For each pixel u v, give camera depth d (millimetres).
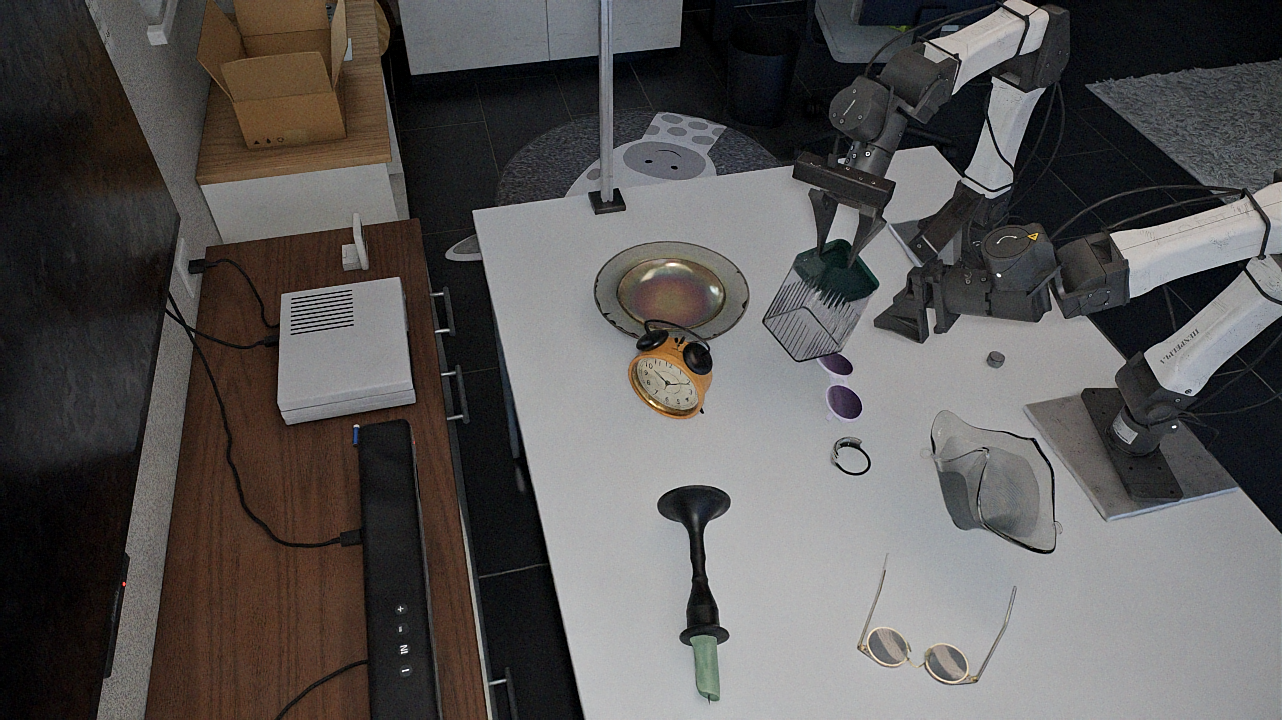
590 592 1094
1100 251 1014
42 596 818
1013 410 1313
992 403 1322
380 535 1288
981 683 1021
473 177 2924
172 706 1170
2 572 760
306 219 1981
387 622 1193
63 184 1017
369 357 1531
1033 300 1017
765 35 3131
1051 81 1265
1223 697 1013
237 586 1293
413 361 1614
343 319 1597
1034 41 1197
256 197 1912
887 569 1123
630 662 1032
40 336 900
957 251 1072
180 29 1936
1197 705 1007
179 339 1571
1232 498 1208
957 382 1350
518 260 1536
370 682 1140
